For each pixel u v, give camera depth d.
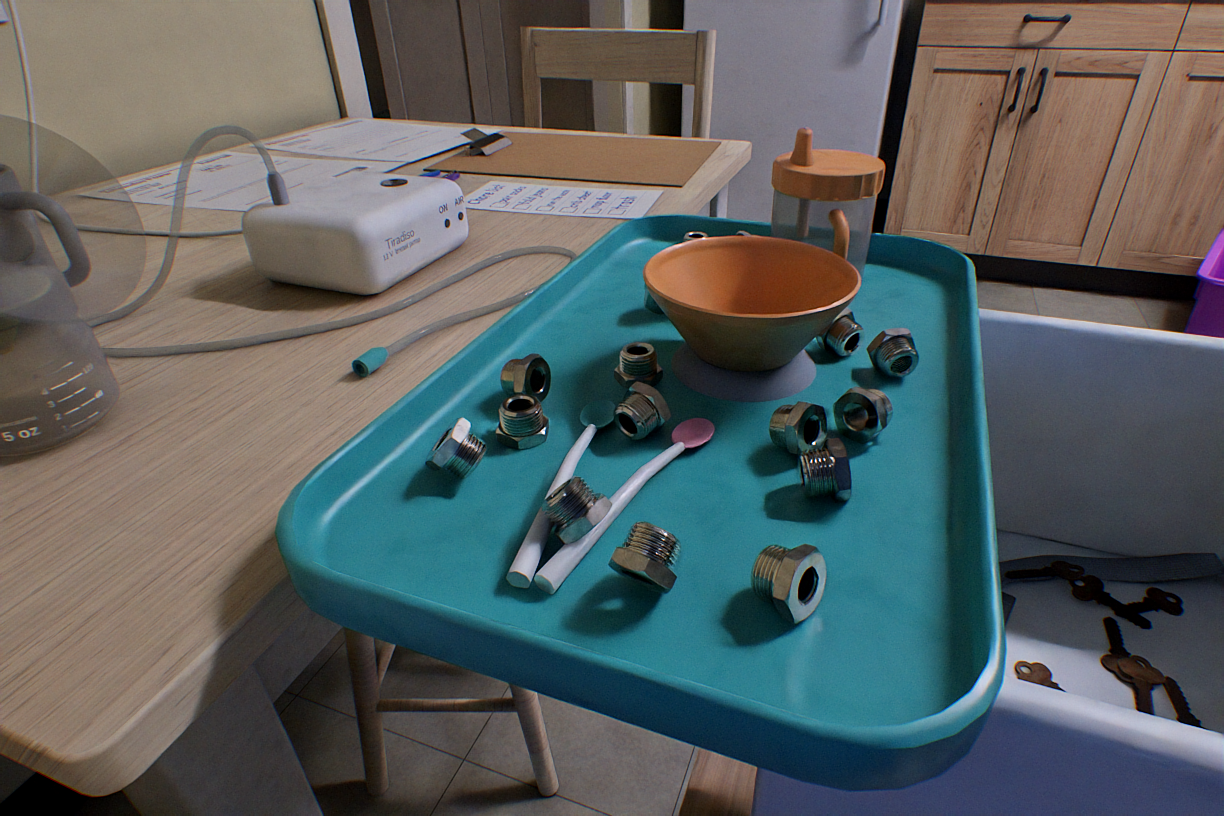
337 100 1.150
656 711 0.211
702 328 0.347
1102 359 0.465
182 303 0.514
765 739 0.199
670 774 0.976
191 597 0.272
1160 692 0.436
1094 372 0.471
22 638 0.257
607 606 0.255
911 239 0.527
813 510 0.298
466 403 0.375
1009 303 2.286
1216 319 1.751
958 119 2.190
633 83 2.303
